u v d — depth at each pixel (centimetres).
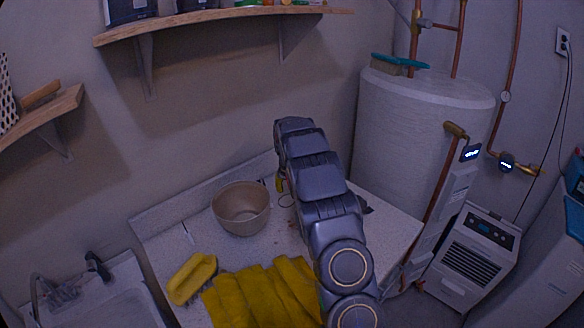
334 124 108.1
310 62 82.9
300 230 24.7
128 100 47.7
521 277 67.1
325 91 94.9
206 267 52.8
